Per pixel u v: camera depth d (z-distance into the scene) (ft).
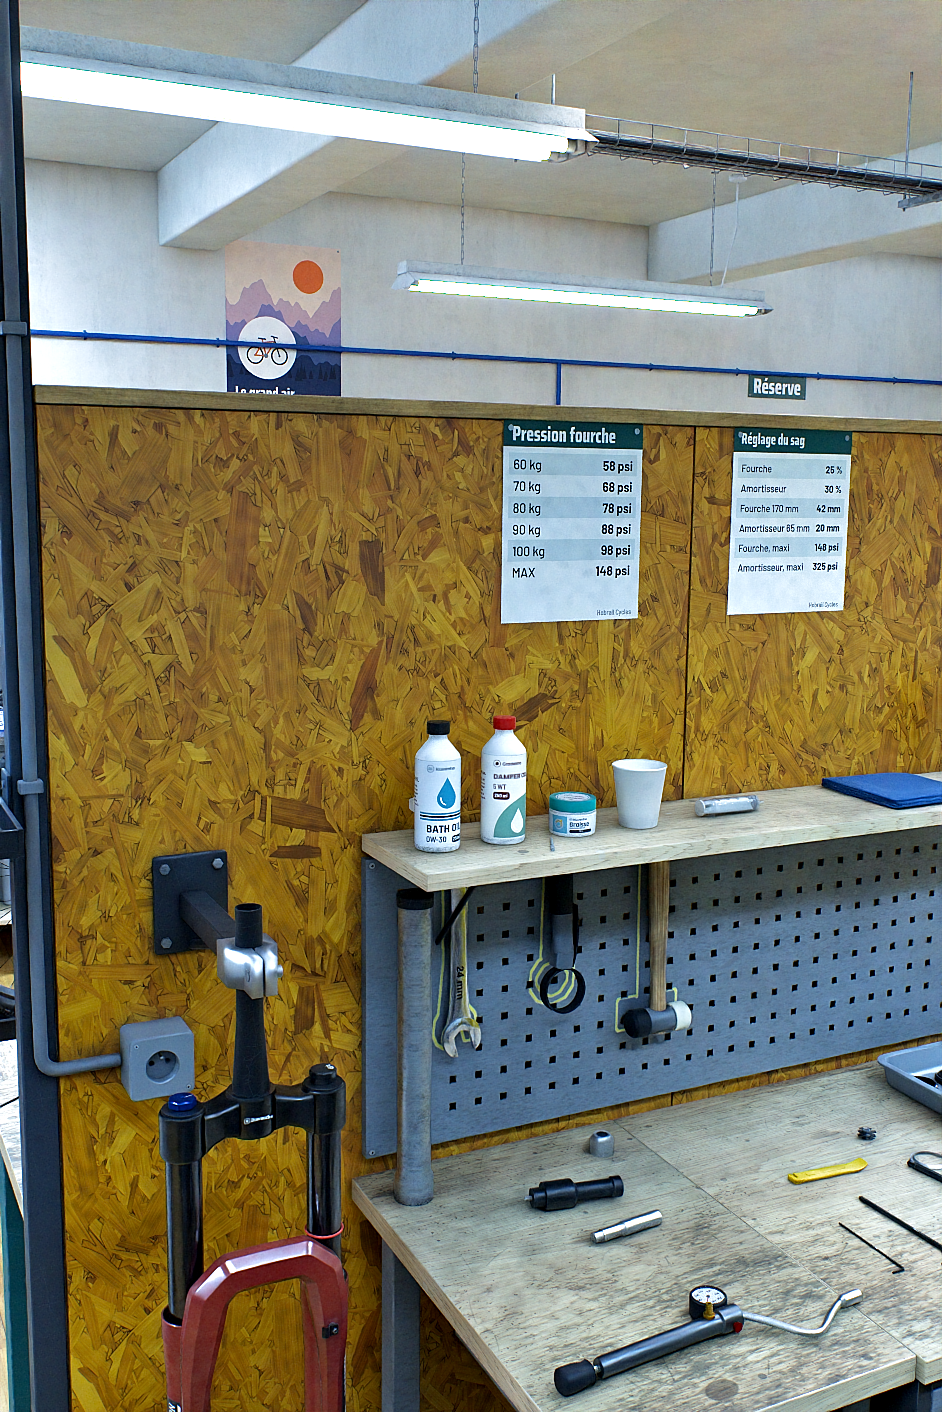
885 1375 4.687
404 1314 5.859
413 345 19.667
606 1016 6.327
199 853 5.396
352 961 5.781
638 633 6.183
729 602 6.376
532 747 6.022
